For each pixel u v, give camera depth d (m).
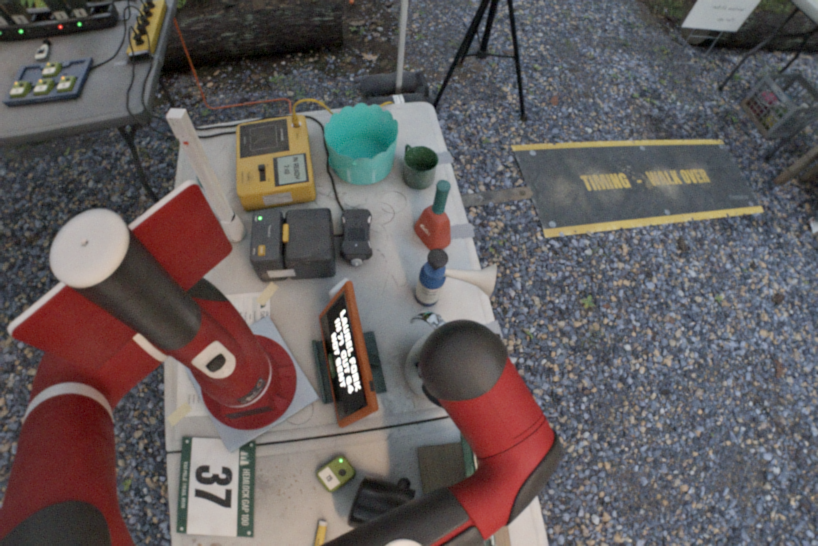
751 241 2.113
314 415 0.895
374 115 1.150
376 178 1.141
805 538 1.468
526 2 2.916
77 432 0.391
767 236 2.130
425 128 1.260
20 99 1.214
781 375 1.771
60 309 0.394
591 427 1.639
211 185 0.862
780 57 3.006
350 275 1.040
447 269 0.896
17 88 1.221
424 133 1.251
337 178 1.160
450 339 0.432
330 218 0.989
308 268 0.975
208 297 0.648
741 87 2.731
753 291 1.964
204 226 0.506
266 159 1.082
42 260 1.776
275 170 1.067
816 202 2.289
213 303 0.653
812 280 2.028
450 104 2.332
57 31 1.383
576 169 2.193
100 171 2.020
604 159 2.243
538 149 2.231
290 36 2.275
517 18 2.802
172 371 0.908
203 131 1.209
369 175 1.114
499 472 0.409
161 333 0.482
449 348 0.426
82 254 0.350
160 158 2.069
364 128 1.192
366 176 1.116
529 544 0.802
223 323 0.663
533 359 1.743
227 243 0.570
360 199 1.135
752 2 2.143
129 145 1.508
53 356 0.518
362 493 0.742
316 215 0.986
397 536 0.376
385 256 1.068
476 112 2.331
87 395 0.470
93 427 0.416
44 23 1.353
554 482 1.535
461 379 0.419
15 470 0.349
